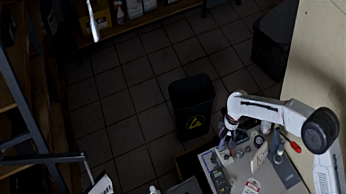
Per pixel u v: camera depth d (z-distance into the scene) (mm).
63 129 2244
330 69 1182
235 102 1321
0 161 1178
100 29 3374
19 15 1772
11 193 1751
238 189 1547
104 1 3345
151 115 2921
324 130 986
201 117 2578
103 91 3134
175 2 3592
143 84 3155
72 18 3562
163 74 3220
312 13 1203
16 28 1701
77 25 3478
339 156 1042
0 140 1704
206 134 2761
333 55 1148
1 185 1988
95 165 2647
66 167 2043
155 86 3129
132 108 2984
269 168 1602
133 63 3341
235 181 1558
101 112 2979
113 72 3282
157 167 2601
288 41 2853
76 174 2462
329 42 1152
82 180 2571
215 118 2856
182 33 3577
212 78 3144
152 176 2556
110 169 2616
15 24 1702
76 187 2396
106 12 3291
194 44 3456
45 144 1528
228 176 1592
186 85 2651
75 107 3035
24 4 1867
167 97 3036
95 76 3265
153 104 2996
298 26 1307
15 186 1755
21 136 1451
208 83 2631
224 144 1677
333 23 1108
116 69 3305
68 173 2016
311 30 1234
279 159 1618
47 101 1876
